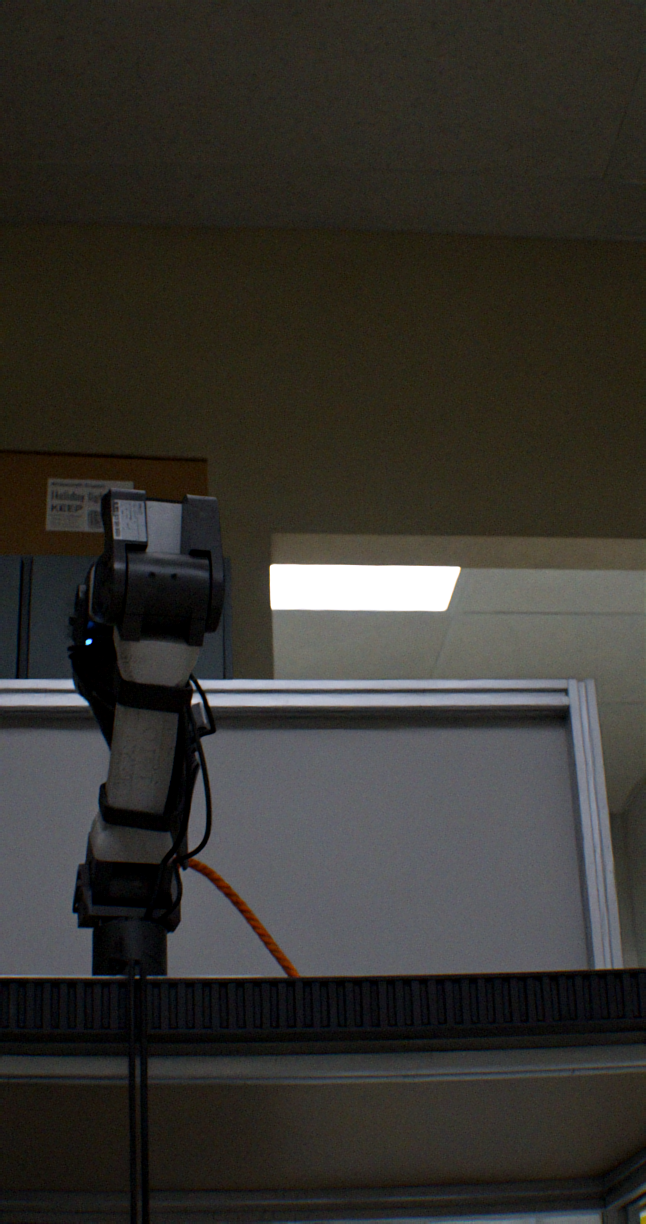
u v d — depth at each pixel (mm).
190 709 1501
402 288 3502
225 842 2422
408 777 2485
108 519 1526
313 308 3460
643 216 3553
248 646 3122
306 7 3013
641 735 5902
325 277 3497
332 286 3489
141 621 1477
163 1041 1366
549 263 3567
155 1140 1845
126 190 3428
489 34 3086
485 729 2527
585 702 2523
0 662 2610
